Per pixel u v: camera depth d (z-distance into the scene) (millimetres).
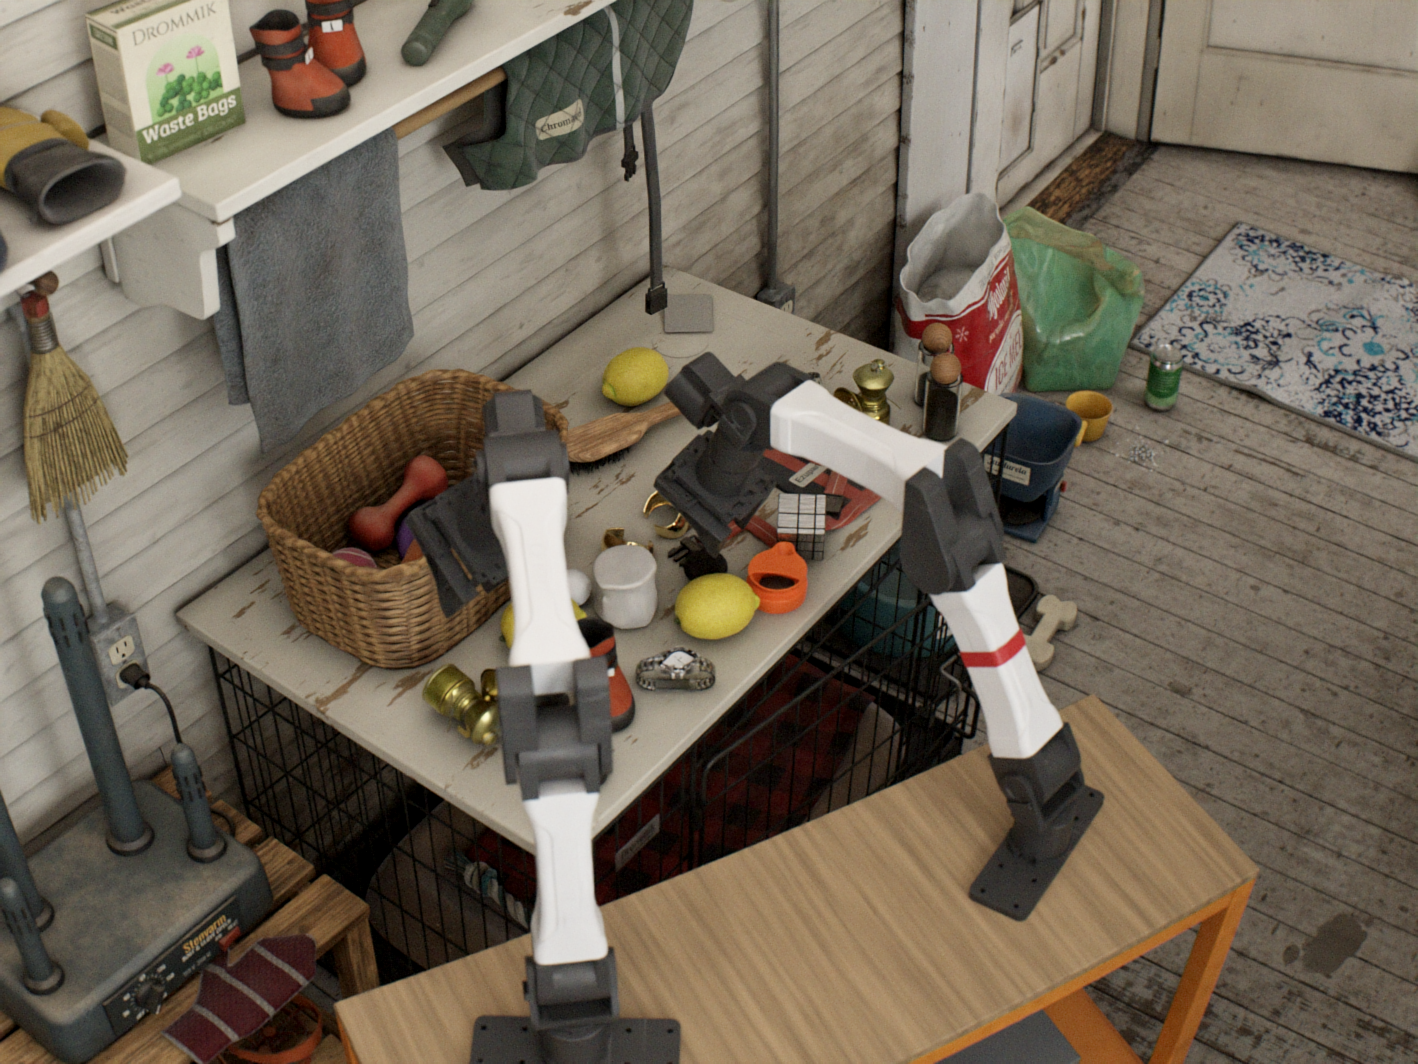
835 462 1760
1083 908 1691
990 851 1774
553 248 2500
